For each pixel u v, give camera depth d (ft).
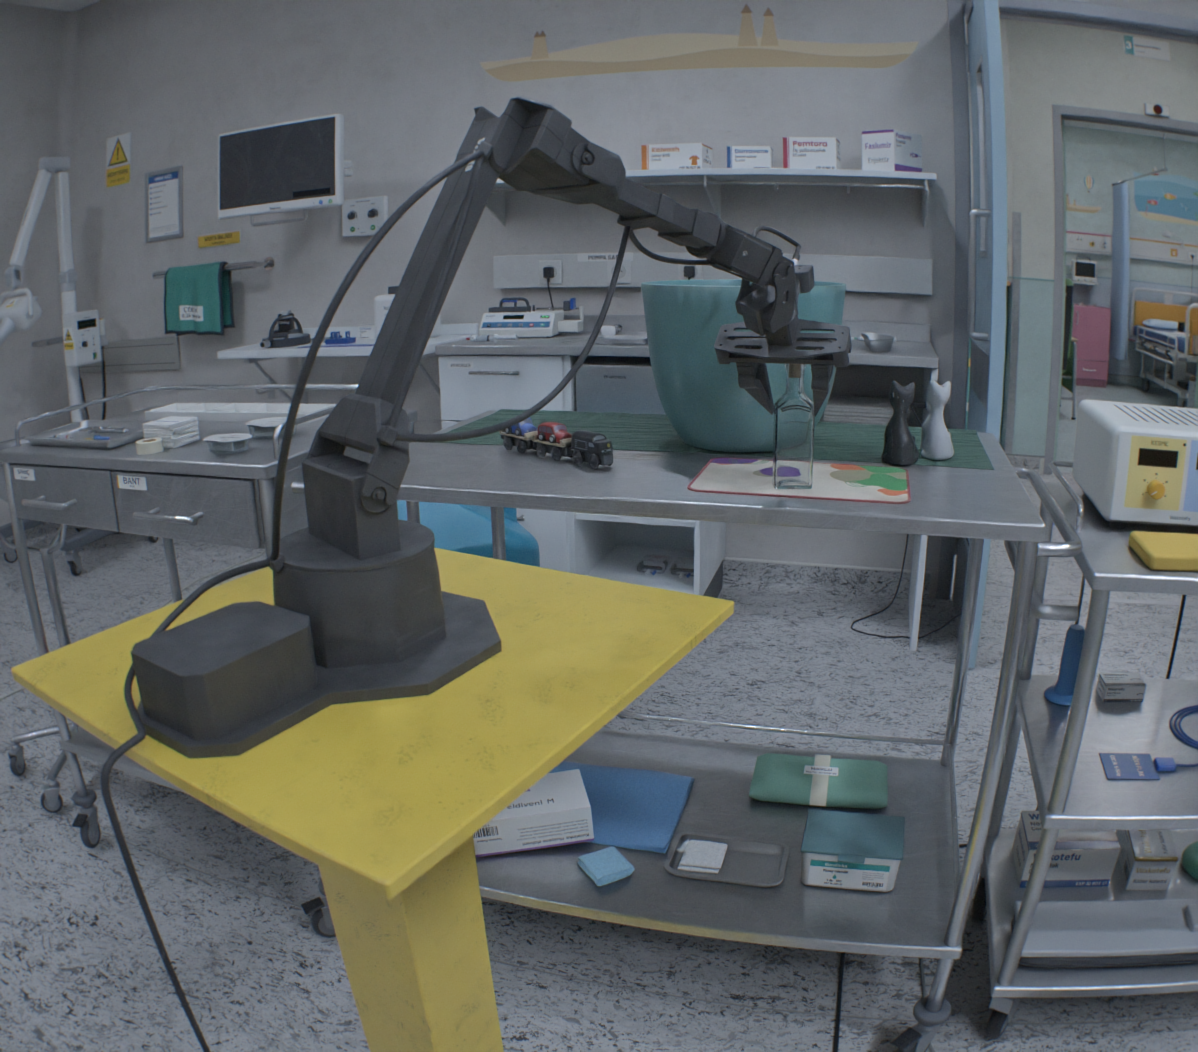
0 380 11.693
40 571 11.277
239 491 4.278
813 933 3.882
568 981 4.689
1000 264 7.470
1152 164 26.881
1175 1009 3.852
